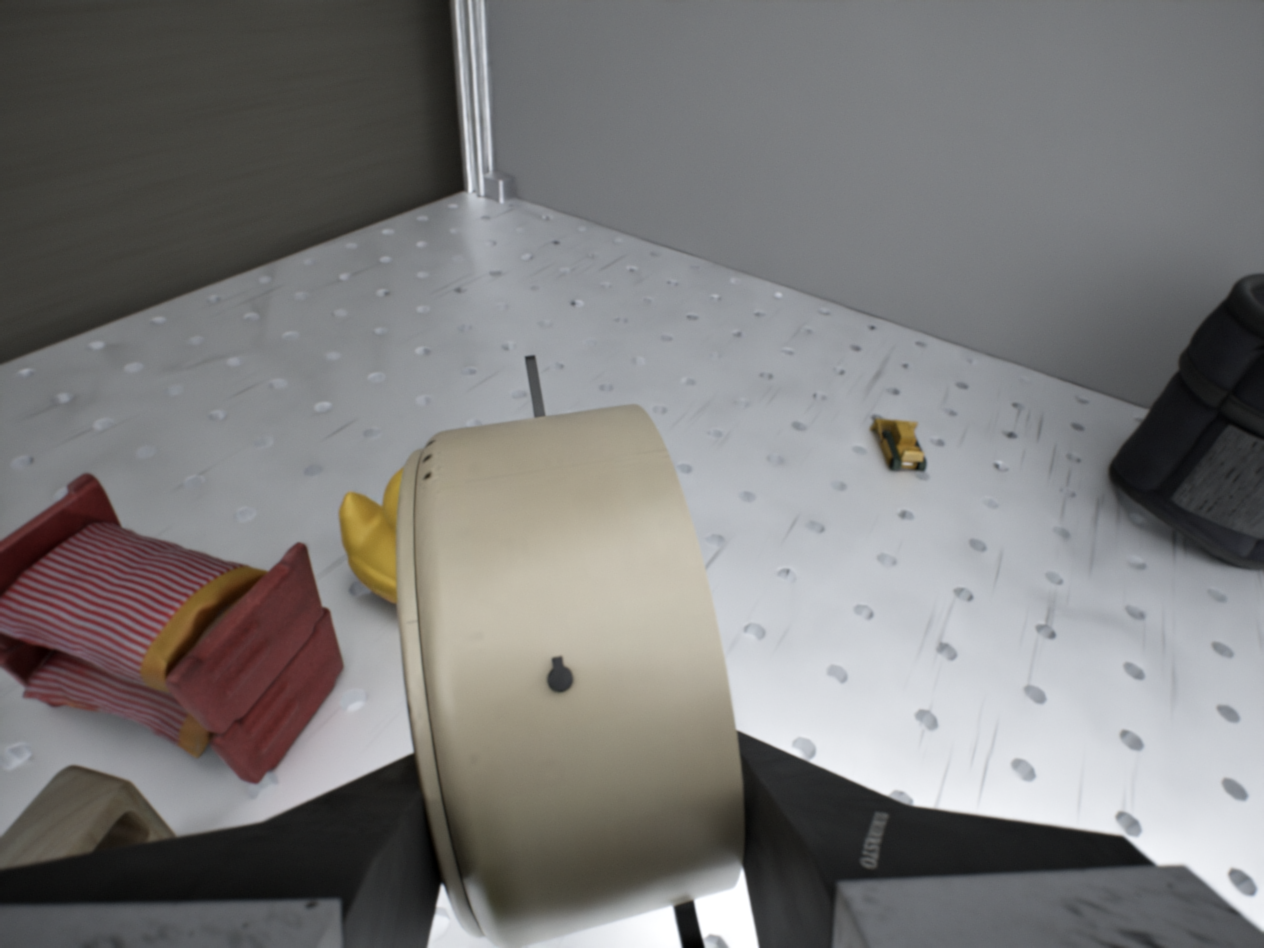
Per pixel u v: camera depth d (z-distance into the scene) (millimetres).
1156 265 567
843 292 717
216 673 257
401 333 601
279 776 310
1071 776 348
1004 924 62
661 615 98
